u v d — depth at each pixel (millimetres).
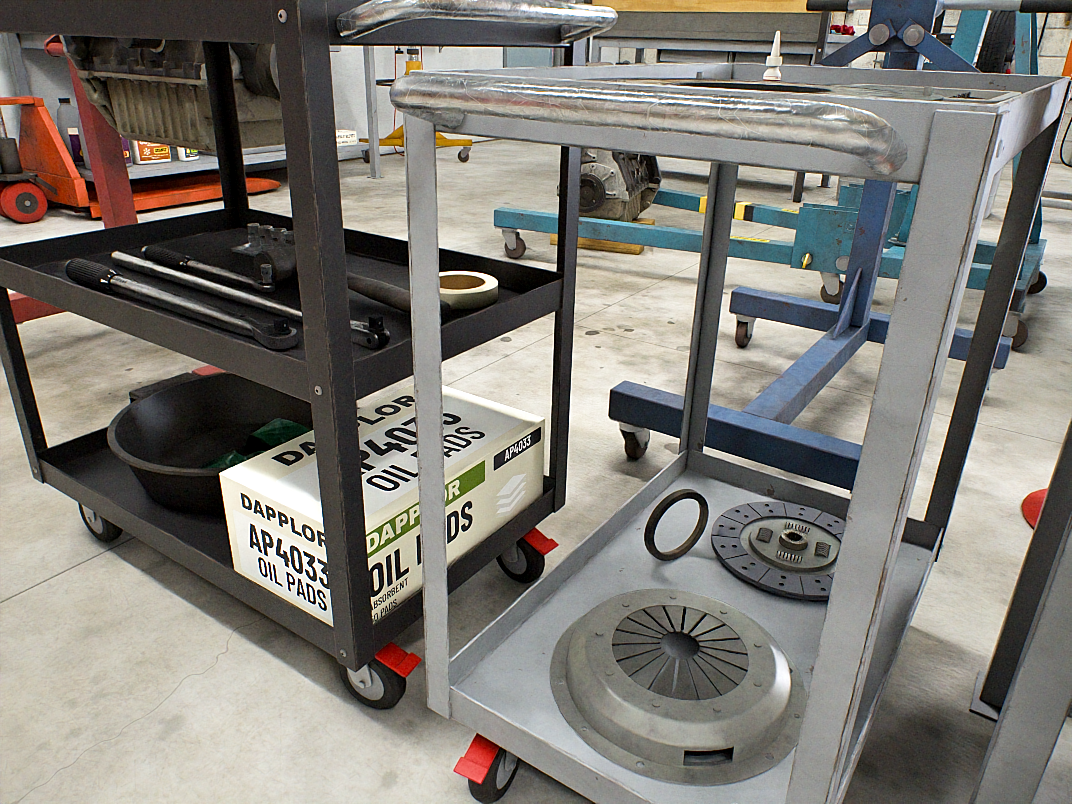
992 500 1597
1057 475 952
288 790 947
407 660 1015
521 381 2088
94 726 1026
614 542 1200
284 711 1057
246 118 1684
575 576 1122
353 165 5392
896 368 487
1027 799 682
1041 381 2179
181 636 1182
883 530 526
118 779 955
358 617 926
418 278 692
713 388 2078
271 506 997
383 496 1002
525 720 884
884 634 1028
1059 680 634
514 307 1038
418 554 1034
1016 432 1887
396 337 1003
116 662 1130
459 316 1084
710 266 1266
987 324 1068
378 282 1115
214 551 1154
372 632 956
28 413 1302
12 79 3771
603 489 1598
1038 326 2613
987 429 1895
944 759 1013
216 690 1087
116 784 948
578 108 461
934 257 455
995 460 1753
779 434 1464
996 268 1040
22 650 1147
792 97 473
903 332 478
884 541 528
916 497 1600
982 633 1233
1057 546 978
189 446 1433
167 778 958
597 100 453
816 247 2688
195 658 1141
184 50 1603
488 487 1135
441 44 809
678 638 1011
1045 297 2923
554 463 1282
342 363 802
